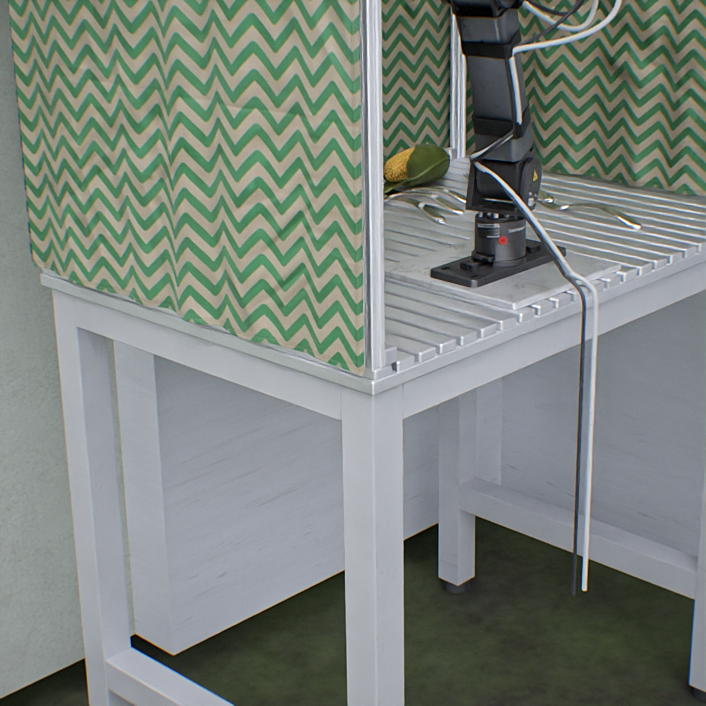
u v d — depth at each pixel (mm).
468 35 1736
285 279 1616
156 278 1775
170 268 1755
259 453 2481
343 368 1579
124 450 2391
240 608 2535
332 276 1555
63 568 2367
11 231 2153
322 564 2662
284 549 2580
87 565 2095
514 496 2607
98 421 2022
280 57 1530
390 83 2401
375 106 1484
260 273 1633
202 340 1776
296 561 2610
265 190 1597
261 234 1617
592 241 2022
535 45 1734
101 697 2163
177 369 2308
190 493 2389
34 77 1851
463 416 2619
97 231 1825
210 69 1608
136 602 2485
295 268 1601
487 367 1732
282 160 1569
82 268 1864
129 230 1781
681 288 2011
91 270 1854
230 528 2473
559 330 1822
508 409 2930
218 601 2493
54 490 2318
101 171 1791
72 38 1758
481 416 2900
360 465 1637
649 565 2400
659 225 2092
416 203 2157
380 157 1502
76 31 1749
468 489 2642
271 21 1524
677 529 2711
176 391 2317
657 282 1963
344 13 1443
